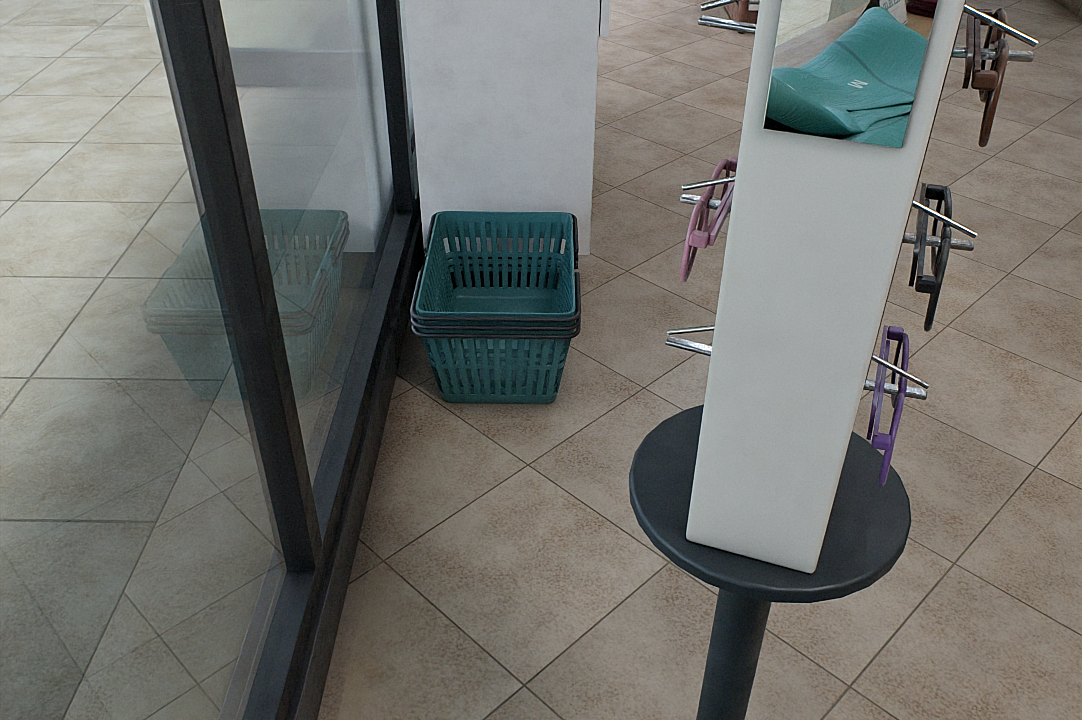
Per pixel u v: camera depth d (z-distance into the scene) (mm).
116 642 1398
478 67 1896
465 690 1335
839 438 566
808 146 475
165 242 2388
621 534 1581
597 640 1406
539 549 1552
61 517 1605
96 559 1529
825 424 564
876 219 483
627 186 2670
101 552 1541
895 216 479
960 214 2542
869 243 492
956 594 1481
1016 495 1663
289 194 2615
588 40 1862
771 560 642
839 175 477
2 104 3151
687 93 3276
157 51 3608
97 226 2456
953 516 1620
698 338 2054
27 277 2245
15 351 1999
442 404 1861
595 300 2178
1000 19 506
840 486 709
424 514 1616
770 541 632
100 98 3202
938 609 1457
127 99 3196
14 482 1674
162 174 2715
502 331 1719
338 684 1342
